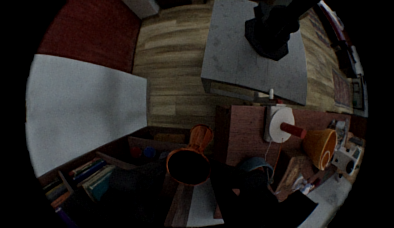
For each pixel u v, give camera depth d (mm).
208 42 327
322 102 835
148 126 1046
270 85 321
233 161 305
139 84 898
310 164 270
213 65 337
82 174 220
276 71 311
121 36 752
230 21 305
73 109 281
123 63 910
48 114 118
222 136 504
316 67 787
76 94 294
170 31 980
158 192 76
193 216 382
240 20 299
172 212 180
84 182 191
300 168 220
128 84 742
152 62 1044
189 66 1012
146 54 1040
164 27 979
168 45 1004
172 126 1100
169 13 946
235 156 302
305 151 245
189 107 1059
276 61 306
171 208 193
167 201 370
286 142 279
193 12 919
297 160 218
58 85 167
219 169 83
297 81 301
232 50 322
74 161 234
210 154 1083
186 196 328
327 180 249
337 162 155
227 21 307
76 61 246
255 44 300
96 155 397
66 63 184
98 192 207
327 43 583
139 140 699
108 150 501
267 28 222
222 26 312
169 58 1021
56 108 170
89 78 367
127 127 756
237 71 330
